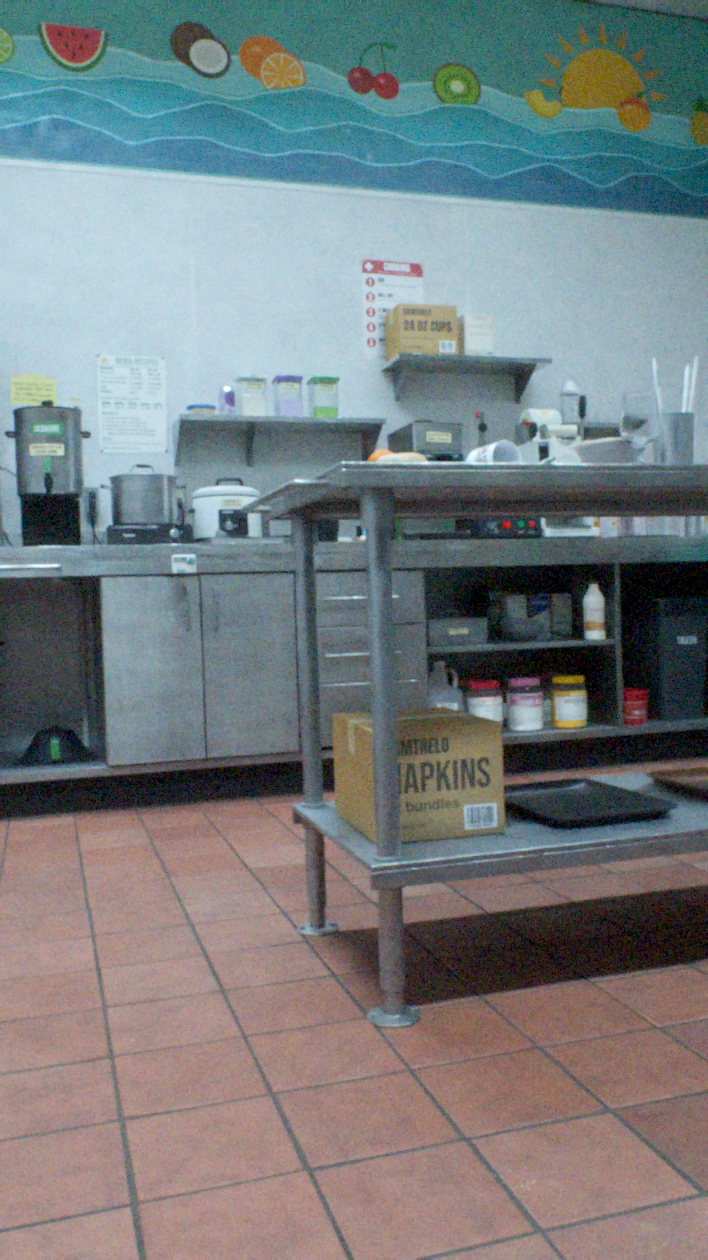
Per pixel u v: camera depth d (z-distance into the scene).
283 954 2.025
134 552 3.515
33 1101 1.451
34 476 3.647
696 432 4.962
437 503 2.196
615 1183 1.202
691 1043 1.566
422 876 1.681
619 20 4.821
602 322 4.810
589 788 2.214
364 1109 1.397
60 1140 1.341
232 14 4.297
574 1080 1.462
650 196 4.876
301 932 2.140
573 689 4.193
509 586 4.544
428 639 3.970
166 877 2.636
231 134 4.300
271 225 4.354
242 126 4.313
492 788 1.843
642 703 4.163
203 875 2.639
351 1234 1.122
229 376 4.308
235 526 3.922
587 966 1.903
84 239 4.134
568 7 4.745
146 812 3.483
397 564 3.793
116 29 4.162
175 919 2.274
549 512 2.279
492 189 4.642
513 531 4.040
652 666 4.295
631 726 4.124
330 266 4.429
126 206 4.181
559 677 4.129
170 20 4.224
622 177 4.832
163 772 3.629
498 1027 1.646
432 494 2.039
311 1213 1.161
